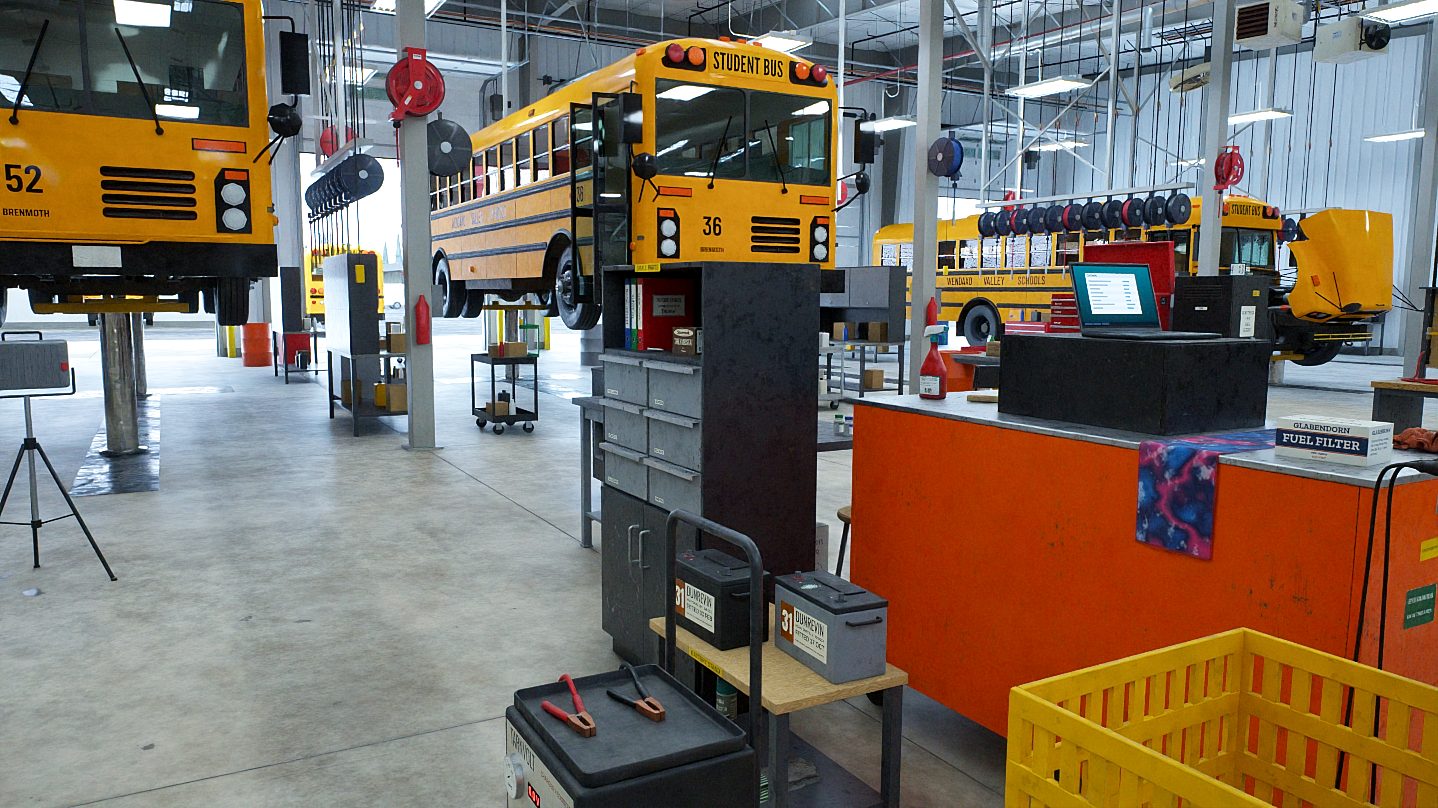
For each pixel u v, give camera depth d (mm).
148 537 6203
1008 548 2986
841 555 4139
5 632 4471
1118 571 2640
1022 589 2945
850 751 3354
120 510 6959
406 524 6589
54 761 3251
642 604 3863
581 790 1690
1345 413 13171
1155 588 2543
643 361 3715
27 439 5120
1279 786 1655
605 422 4147
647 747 1841
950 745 3402
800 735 3473
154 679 3940
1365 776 1535
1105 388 2838
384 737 3439
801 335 3543
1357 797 1547
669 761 1763
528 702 2040
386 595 5047
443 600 4970
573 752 1819
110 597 4988
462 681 3938
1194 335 2863
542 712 1991
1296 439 2334
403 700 3751
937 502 3253
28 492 7559
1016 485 2944
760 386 3480
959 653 3198
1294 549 2221
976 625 3123
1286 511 2232
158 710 3650
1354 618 2115
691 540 3466
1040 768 1398
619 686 2125
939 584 3265
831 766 2995
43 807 2961
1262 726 1678
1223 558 2373
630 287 4060
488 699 3765
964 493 3140
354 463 8914
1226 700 1689
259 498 7388
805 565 3659
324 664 4109
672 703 2039
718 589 2891
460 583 5262
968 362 11222
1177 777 1202
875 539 3552
